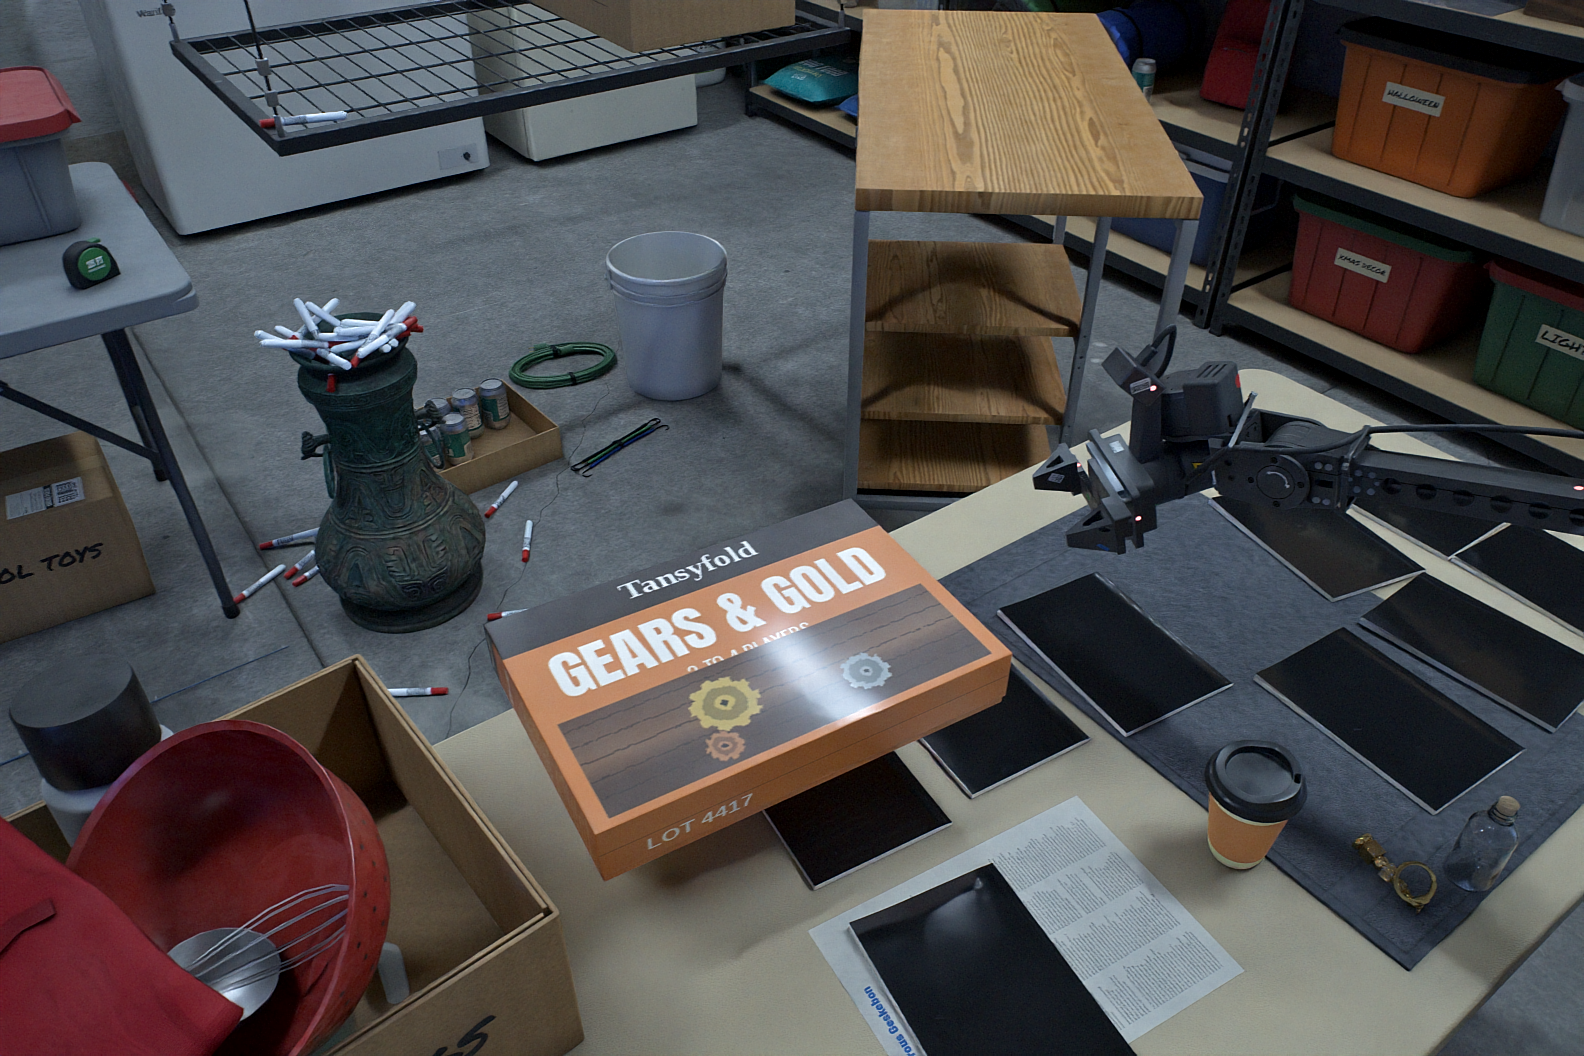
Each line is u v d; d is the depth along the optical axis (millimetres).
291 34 2509
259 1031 790
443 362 3246
